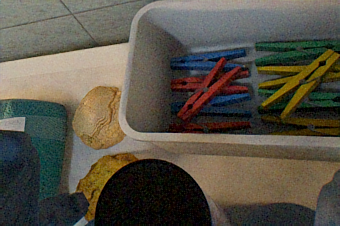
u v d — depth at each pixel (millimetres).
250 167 358
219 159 374
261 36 398
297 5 356
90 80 489
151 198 266
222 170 368
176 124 395
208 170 374
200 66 413
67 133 468
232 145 325
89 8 543
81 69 504
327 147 274
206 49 429
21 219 110
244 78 396
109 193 282
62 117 459
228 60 413
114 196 279
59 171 434
